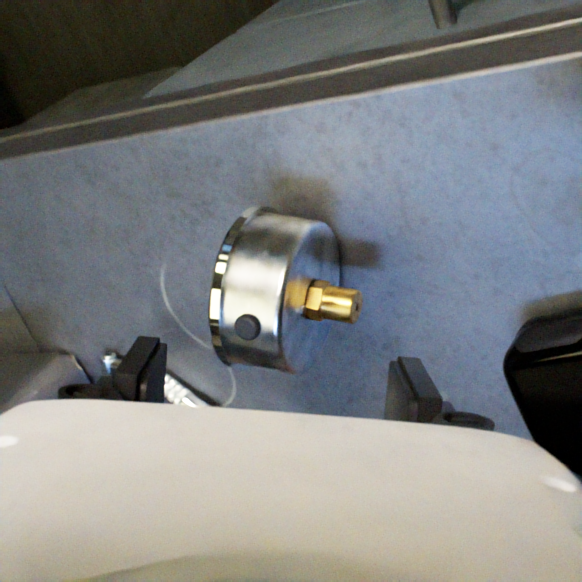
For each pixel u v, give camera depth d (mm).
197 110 428
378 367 439
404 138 365
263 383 485
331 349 448
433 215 378
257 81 427
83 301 521
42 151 471
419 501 125
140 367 210
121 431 147
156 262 474
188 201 439
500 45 350
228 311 370
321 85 391
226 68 522
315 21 547
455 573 105
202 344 492
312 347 399
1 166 491
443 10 429
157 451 136
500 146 347
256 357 378
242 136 403
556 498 137
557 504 135
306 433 152
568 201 346
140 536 107
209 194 430
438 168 365
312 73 406
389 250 398
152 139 429
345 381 455
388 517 118
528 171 347
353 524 114
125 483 123
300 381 471
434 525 118
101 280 503
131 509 115
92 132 465
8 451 137
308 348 395
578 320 353
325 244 393
